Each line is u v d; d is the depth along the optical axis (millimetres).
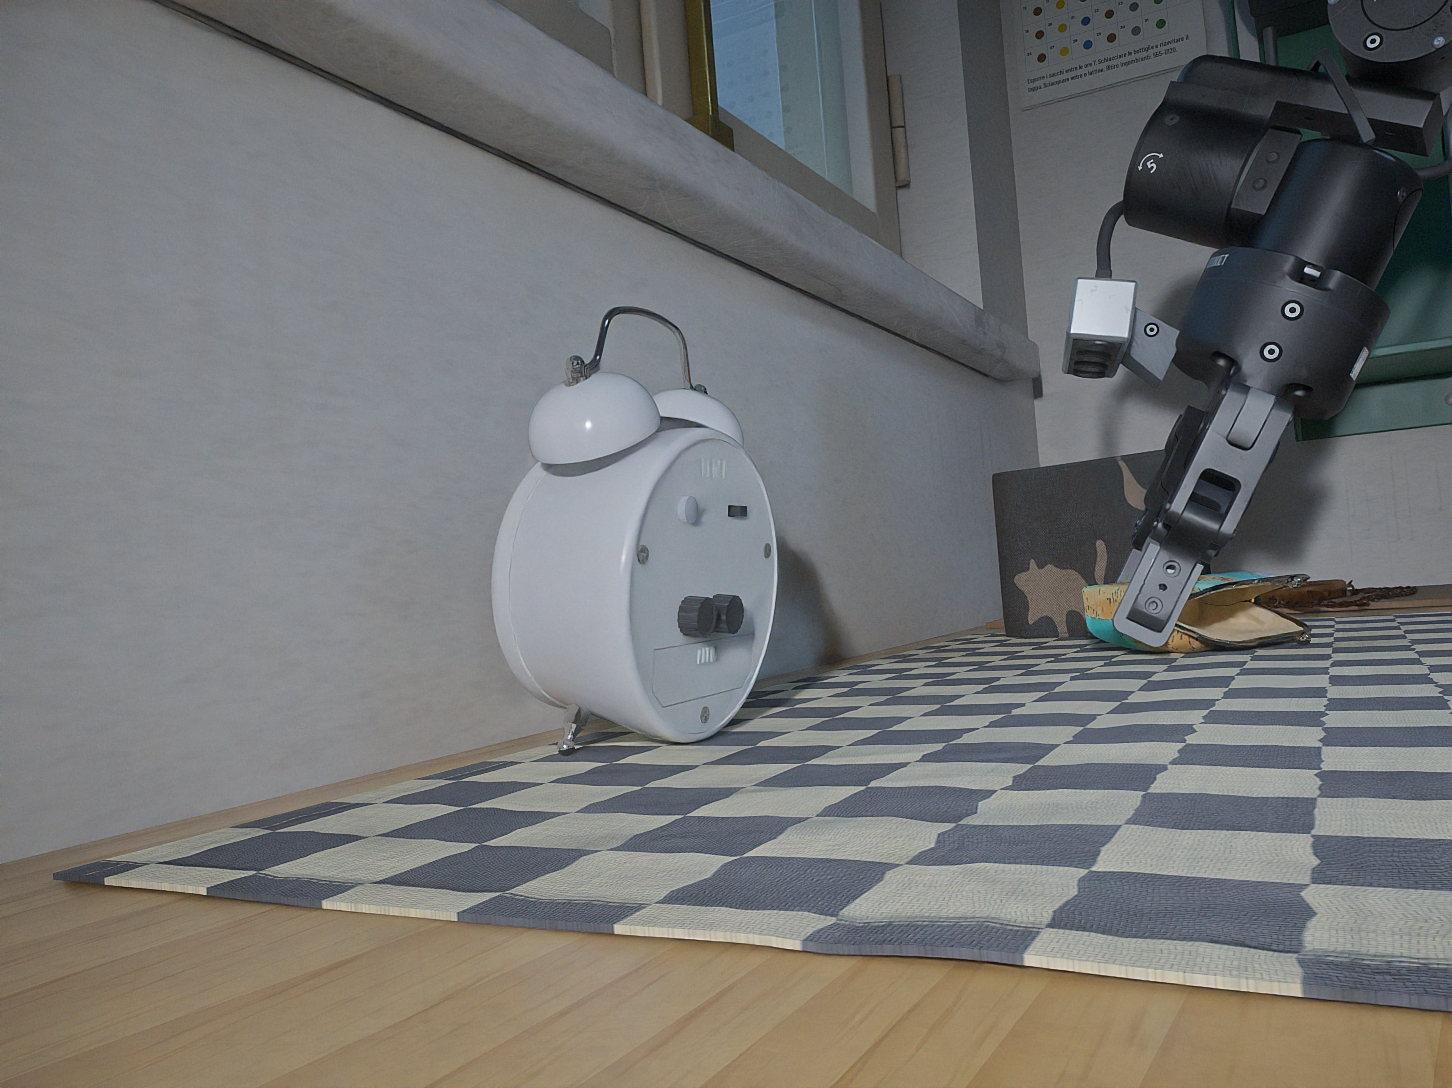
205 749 277
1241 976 113
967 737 283
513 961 142
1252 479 423
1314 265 459
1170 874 150
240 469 292
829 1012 117
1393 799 184
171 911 180
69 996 141
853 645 641
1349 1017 106
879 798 214
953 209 957
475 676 364
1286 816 178
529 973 137
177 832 248
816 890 156
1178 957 120
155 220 277
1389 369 878
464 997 130
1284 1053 100
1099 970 119
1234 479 429
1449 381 918
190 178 286
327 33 304
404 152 355
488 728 367
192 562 278
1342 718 271
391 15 305
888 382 728
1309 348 449
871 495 685
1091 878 150
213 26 297
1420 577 932
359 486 327
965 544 846
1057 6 1061
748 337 556
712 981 129
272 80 312
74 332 257
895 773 240
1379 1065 96
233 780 283
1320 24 954
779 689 448
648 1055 110
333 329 324
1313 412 479
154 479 271
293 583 304
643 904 157
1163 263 1025
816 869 167
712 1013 119
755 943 139
